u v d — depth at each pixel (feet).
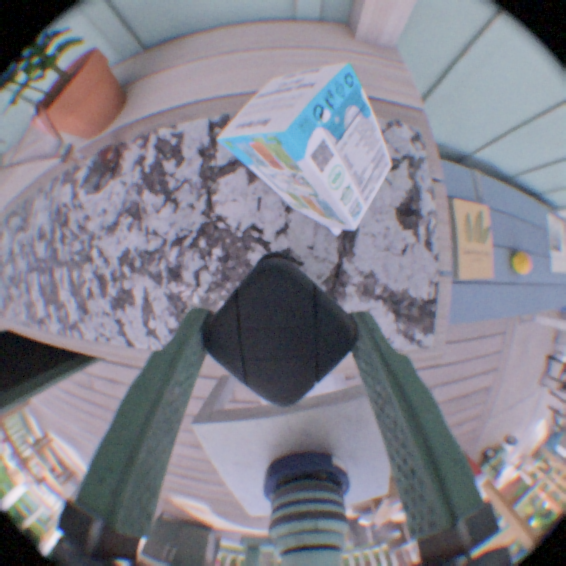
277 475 1.004
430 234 0.577
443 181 1.525
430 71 0.699
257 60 0.523
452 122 1.157
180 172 0.569
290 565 0.439
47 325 0.638
